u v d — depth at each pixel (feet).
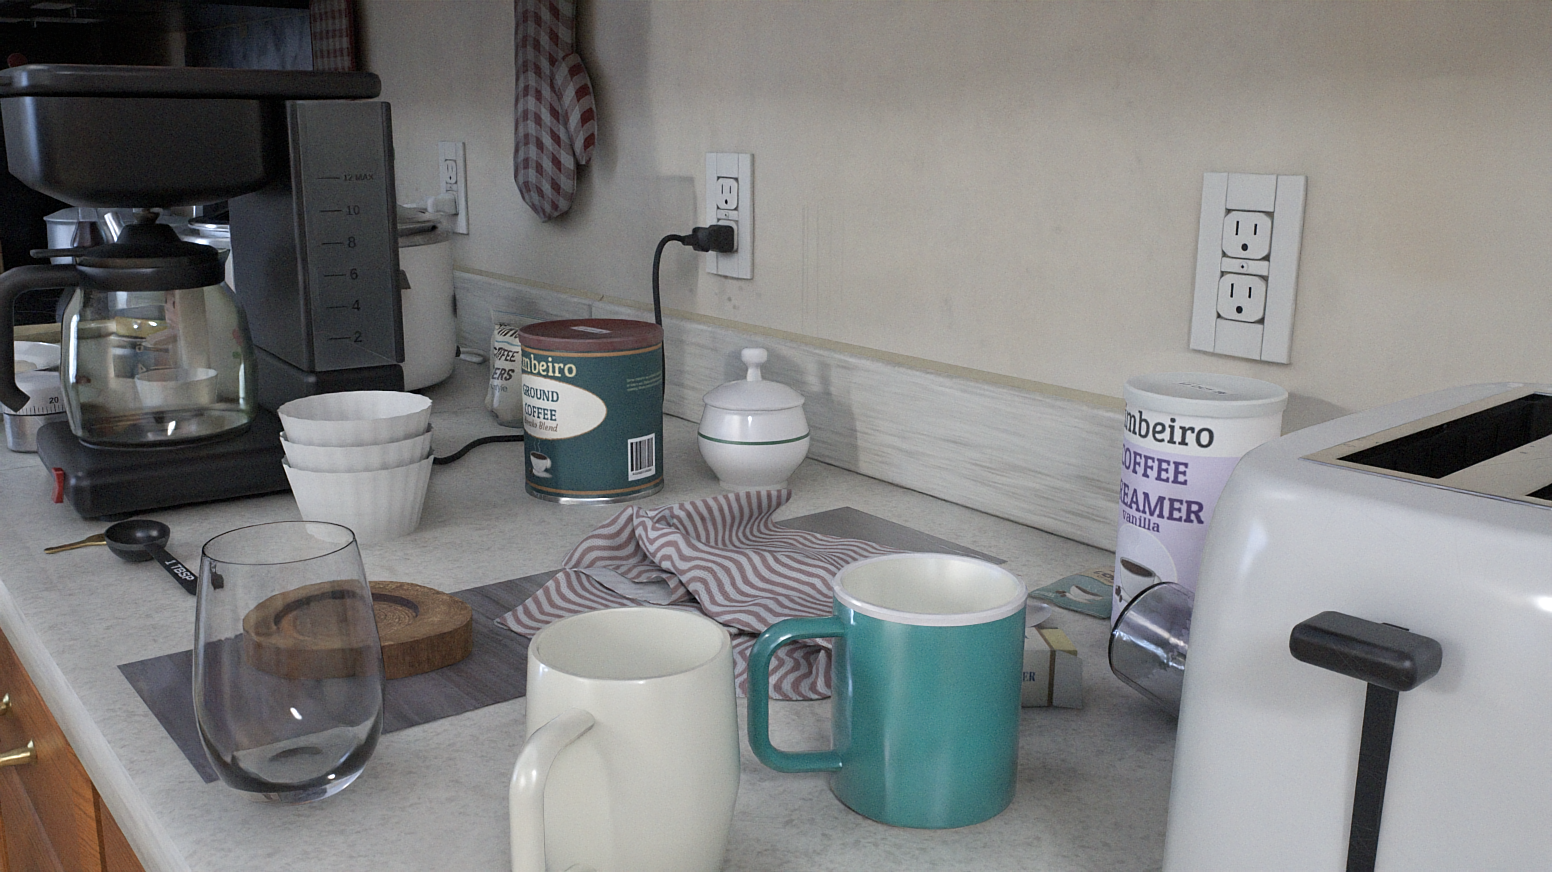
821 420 3.860
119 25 7.805
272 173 3.330
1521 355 2.383
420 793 1.981
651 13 4.369
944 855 1.823
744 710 2.266
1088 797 1.982
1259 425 2.375
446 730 2.185
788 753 1.922
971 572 2.035
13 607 2.751
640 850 1.630
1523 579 1.147
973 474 3.408
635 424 3.465
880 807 1.886
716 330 4.222
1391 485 1.304
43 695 2.532
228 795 1.971
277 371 3.663
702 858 1.684
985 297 3.378
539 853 1.508
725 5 4.055
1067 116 3.101
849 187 3.725
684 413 4.419
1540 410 1.753
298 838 1.855
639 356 3.437
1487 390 1.772
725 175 4.142
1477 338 2.439
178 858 1.820
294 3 6.485
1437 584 1.194
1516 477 1.324
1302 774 1.299
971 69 3.313
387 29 6.016
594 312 4.790
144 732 2.165
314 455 3.056
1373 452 1.461
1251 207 2.743
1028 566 3.008
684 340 4.361
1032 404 3.220
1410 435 1.517
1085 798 1.979
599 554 2.976
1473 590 1.172
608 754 1.601
